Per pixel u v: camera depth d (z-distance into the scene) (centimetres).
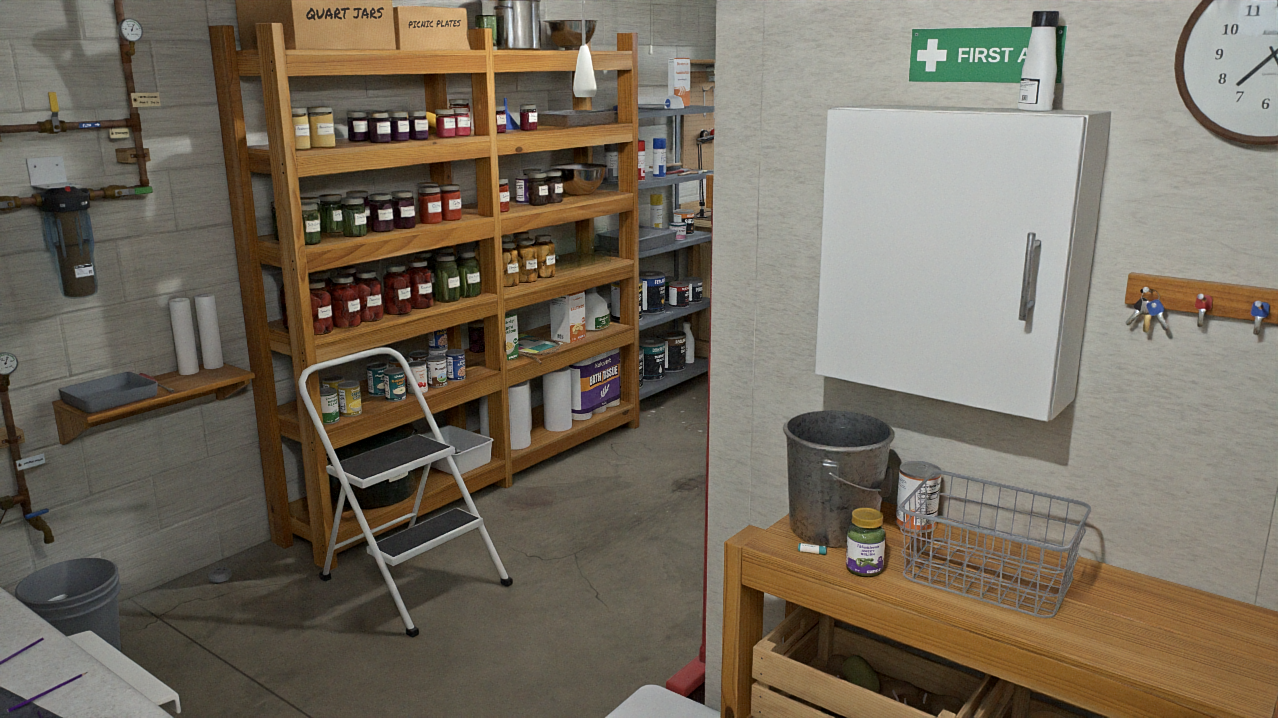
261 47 304.3
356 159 330.8
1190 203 152.1
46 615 282.4
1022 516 180.2
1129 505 168.1
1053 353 155.1
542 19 439.8
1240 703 134.4
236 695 282.9
